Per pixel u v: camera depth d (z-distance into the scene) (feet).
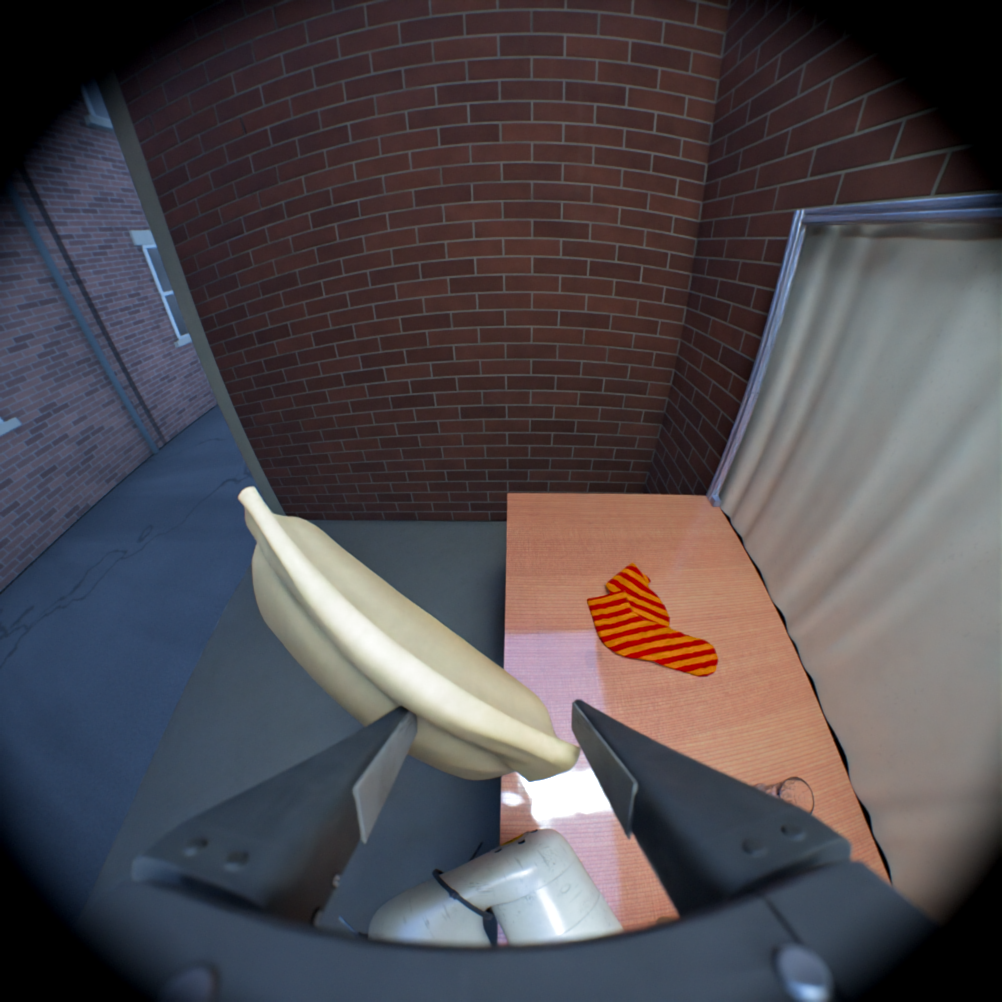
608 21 1.440
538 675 2.039
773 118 1.353
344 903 2.077
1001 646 0.604
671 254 3.211
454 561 5.929
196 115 1.753
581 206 2.932
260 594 0.623
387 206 2.931
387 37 1.564
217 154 2.120
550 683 1.993
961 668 0.750
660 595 2.451
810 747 1.389
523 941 0.478
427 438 5.381
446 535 6.411
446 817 2.928
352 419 5.113
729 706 1.722
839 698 1.430
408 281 3.650
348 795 0.216
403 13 1.411
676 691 1.864
